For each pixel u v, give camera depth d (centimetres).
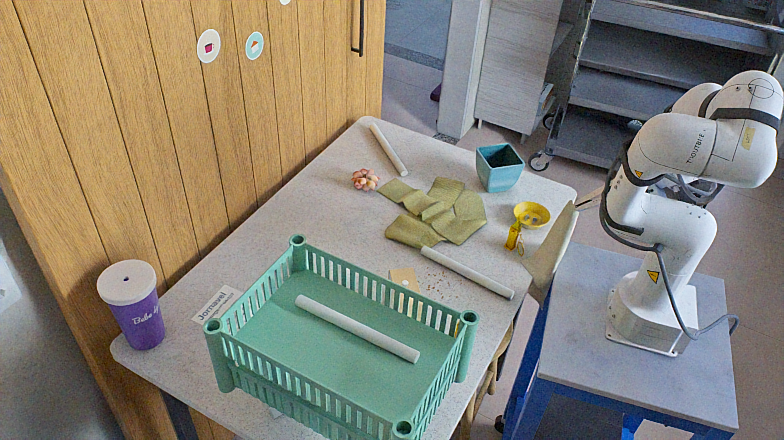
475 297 121.5
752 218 261.4
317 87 146.4
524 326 213.0
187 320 113.9
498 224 137.5
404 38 366.6
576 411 153.6
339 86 155.7
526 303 220.6
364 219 136.5
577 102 253.1
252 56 120.3
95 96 90.9
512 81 275.4
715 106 86.6
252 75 122.6
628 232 99.0
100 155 95.9
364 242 131.2
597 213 258.6
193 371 106.1
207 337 85.6
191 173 117.1
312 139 153.5
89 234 99.9
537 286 126.2
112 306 99.5
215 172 123.6
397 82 328.7
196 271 122.9
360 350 91.2
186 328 112.6
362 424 80.5
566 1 281.1
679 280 102.6
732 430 101.4
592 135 279.2
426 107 312.1
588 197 117.9
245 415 100.5
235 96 120.3
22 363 106.0
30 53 79.3
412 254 129.3
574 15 283.1
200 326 113.1
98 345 111.5
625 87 265.9
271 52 125.4
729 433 102.1
